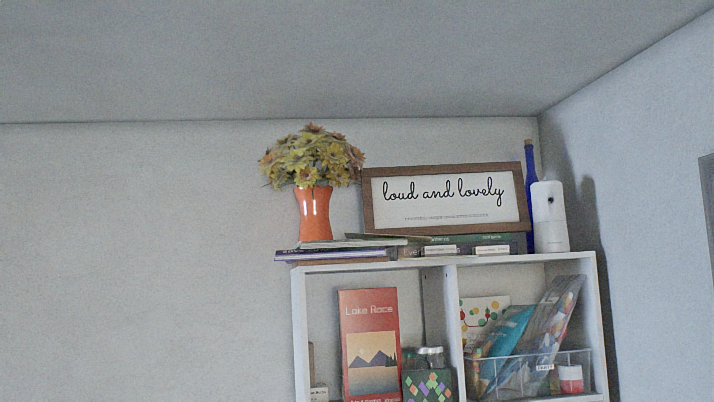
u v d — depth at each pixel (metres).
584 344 1.857
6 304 1.878
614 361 1.799
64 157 1.963
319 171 1.993
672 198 1.533
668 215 1.550
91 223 1.948
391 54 1.559
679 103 1.496
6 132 1.945
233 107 1.922
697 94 1.435
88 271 1.928
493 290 2.061
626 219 1.724
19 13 1.218
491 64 1.669
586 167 1.918
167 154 2.013
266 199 2.042
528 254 1.785
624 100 1.714
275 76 1.669
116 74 1.583
